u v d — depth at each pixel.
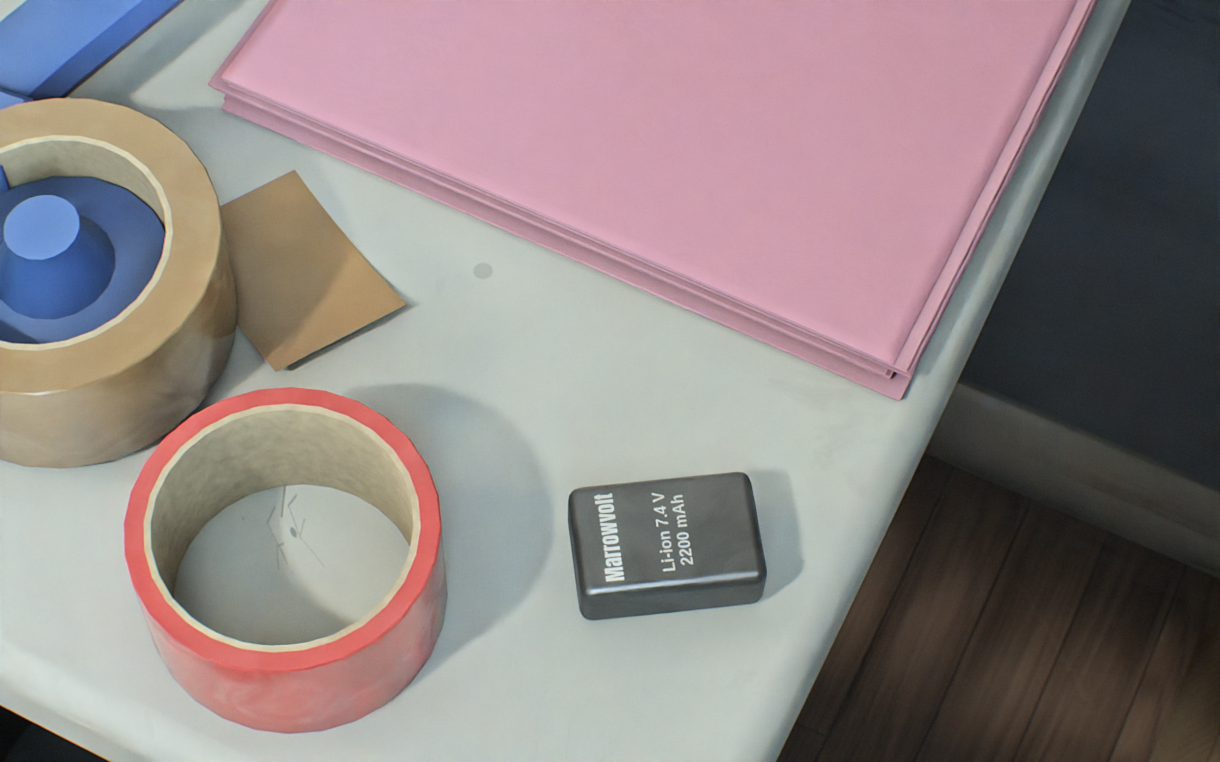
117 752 0.708
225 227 0.779
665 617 0.715
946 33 0.813
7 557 0.718
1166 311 1.360
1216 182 1.245
